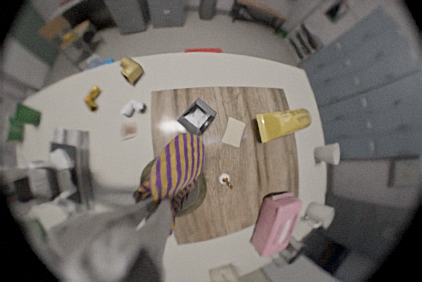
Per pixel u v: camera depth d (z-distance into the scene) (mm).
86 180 123
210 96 241
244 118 248
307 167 268
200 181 149
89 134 156
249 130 245
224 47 1261
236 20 1531
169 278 95
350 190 759
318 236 953
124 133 182
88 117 162
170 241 145
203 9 1144
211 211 185
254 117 255
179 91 228
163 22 1057
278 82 308
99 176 144
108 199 137
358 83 612
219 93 248
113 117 182
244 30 1485
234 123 233
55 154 74
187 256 138
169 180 97
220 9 1384
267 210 181
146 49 1018
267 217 170
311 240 903
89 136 155
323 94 1181
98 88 176
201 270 127
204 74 252
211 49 636
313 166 277
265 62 316
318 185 269
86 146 144
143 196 98
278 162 245
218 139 224
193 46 1159
